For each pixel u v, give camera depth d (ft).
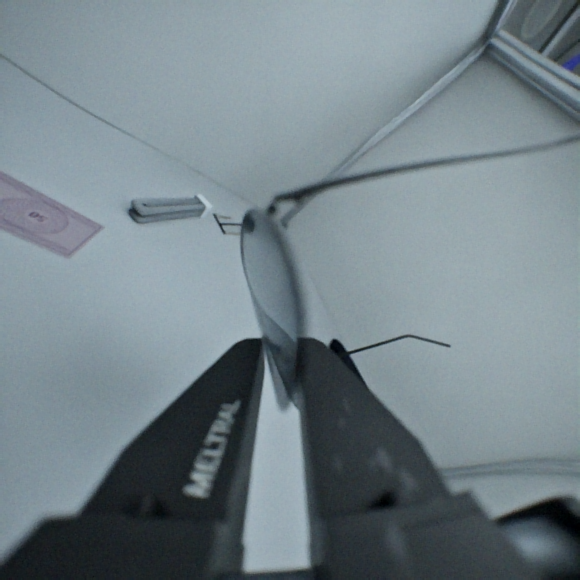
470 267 1.391
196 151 1.165
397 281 1.724
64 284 0.430
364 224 1.847
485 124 1.196
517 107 1.076
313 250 2.194
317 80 1.036
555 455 1.089
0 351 0.290
